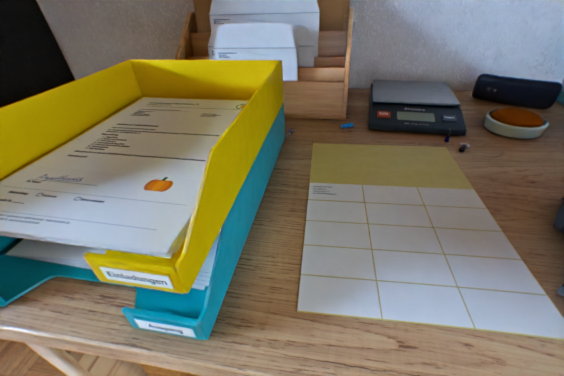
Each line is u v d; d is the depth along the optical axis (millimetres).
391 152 442
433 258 276
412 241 295
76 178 280
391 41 639
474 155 426
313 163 425
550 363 202
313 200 355
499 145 446
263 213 340
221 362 209
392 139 476
